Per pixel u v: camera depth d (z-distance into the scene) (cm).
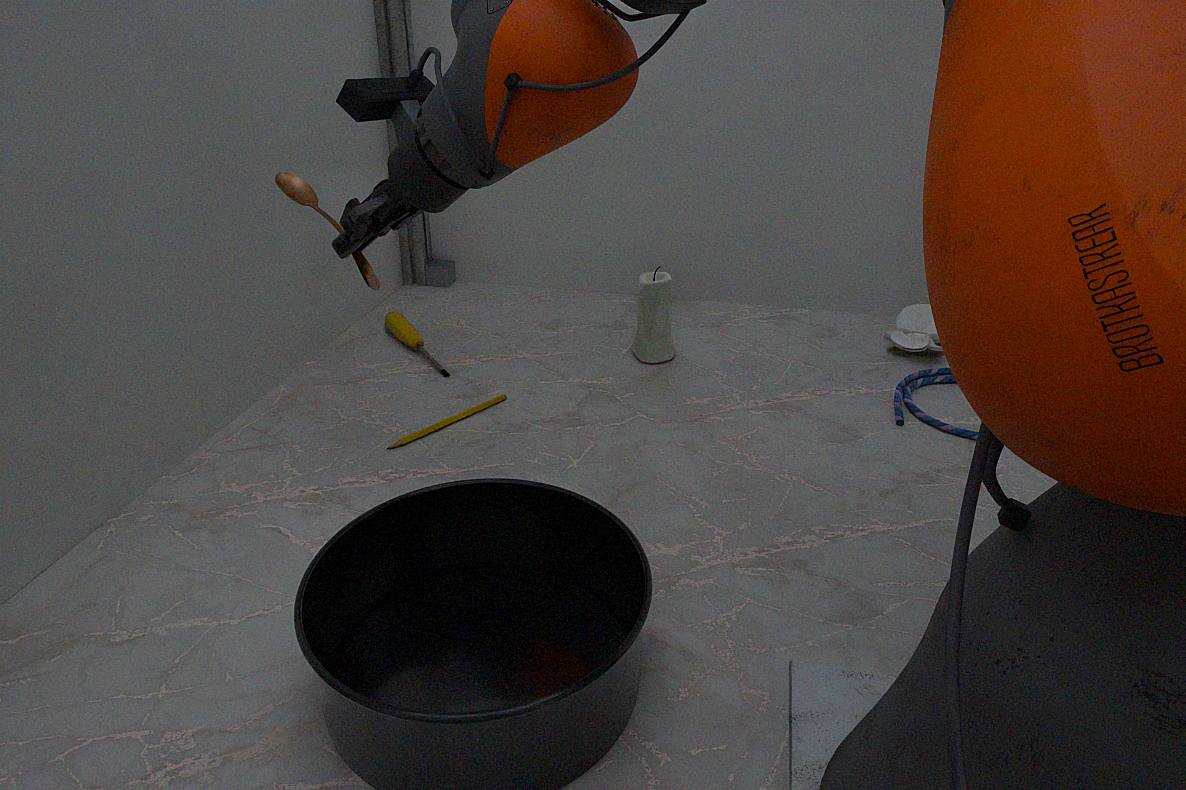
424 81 80.1
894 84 106.8
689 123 114.9
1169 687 29.8
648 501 77.8
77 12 65.7
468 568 68.3
